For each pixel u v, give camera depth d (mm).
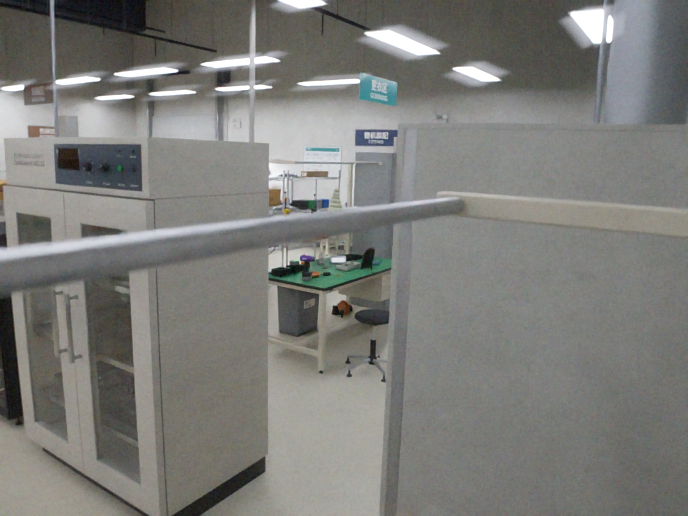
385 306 5886
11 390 3351
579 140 1011
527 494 1164
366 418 3749
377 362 4523
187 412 2480
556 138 1033
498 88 8436
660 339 979
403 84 9327
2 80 10749
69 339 2522
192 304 2425
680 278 947
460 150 1144
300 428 3580
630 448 1032
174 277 2320
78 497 2750
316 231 438
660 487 1010
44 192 2580
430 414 1273
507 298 1131
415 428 1301
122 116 13191
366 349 5109
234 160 2529
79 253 270
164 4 12370
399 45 5717
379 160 5662
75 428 2731
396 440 1337
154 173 2165
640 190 964
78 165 2411
